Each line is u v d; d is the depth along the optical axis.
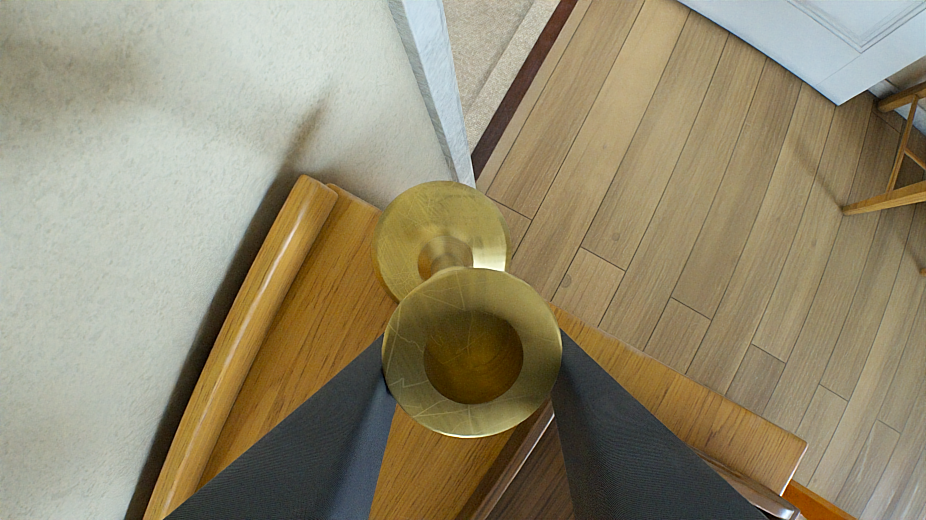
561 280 1.157
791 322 1.096
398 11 0.327
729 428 0.309
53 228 0.153
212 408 0.302
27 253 0.144
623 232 1.156
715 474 0.062
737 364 1.099
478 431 0.105
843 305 1.085
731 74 1.171
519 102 1.203
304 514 0.056
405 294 0.280
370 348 0.113
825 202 1.116
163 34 0.162
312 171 0.359
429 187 0.276
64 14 0.116
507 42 1.226
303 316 0.341
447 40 0.447
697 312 1.121
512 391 0.104
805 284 1.101
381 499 0.324
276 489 0.061
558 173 1.182
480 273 0.100
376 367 0.103
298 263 0.335
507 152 1.197
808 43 1.010
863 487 1.023
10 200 0.128
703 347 1.111
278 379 0.338
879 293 1.076
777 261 1.114
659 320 1.128
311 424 0.079
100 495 0.255
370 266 0.341
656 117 1.176
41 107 0.125
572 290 1.152
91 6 0.124
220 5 0.182
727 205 1.140
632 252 1.149
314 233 0.336
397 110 0.458
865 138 1.120
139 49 0.155
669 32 1.196
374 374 0.100
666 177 1.160
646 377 0.318
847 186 1.114
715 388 1.098
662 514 0.055
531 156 1.191
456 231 0.270
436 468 0.323
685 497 0.058
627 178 1.167
